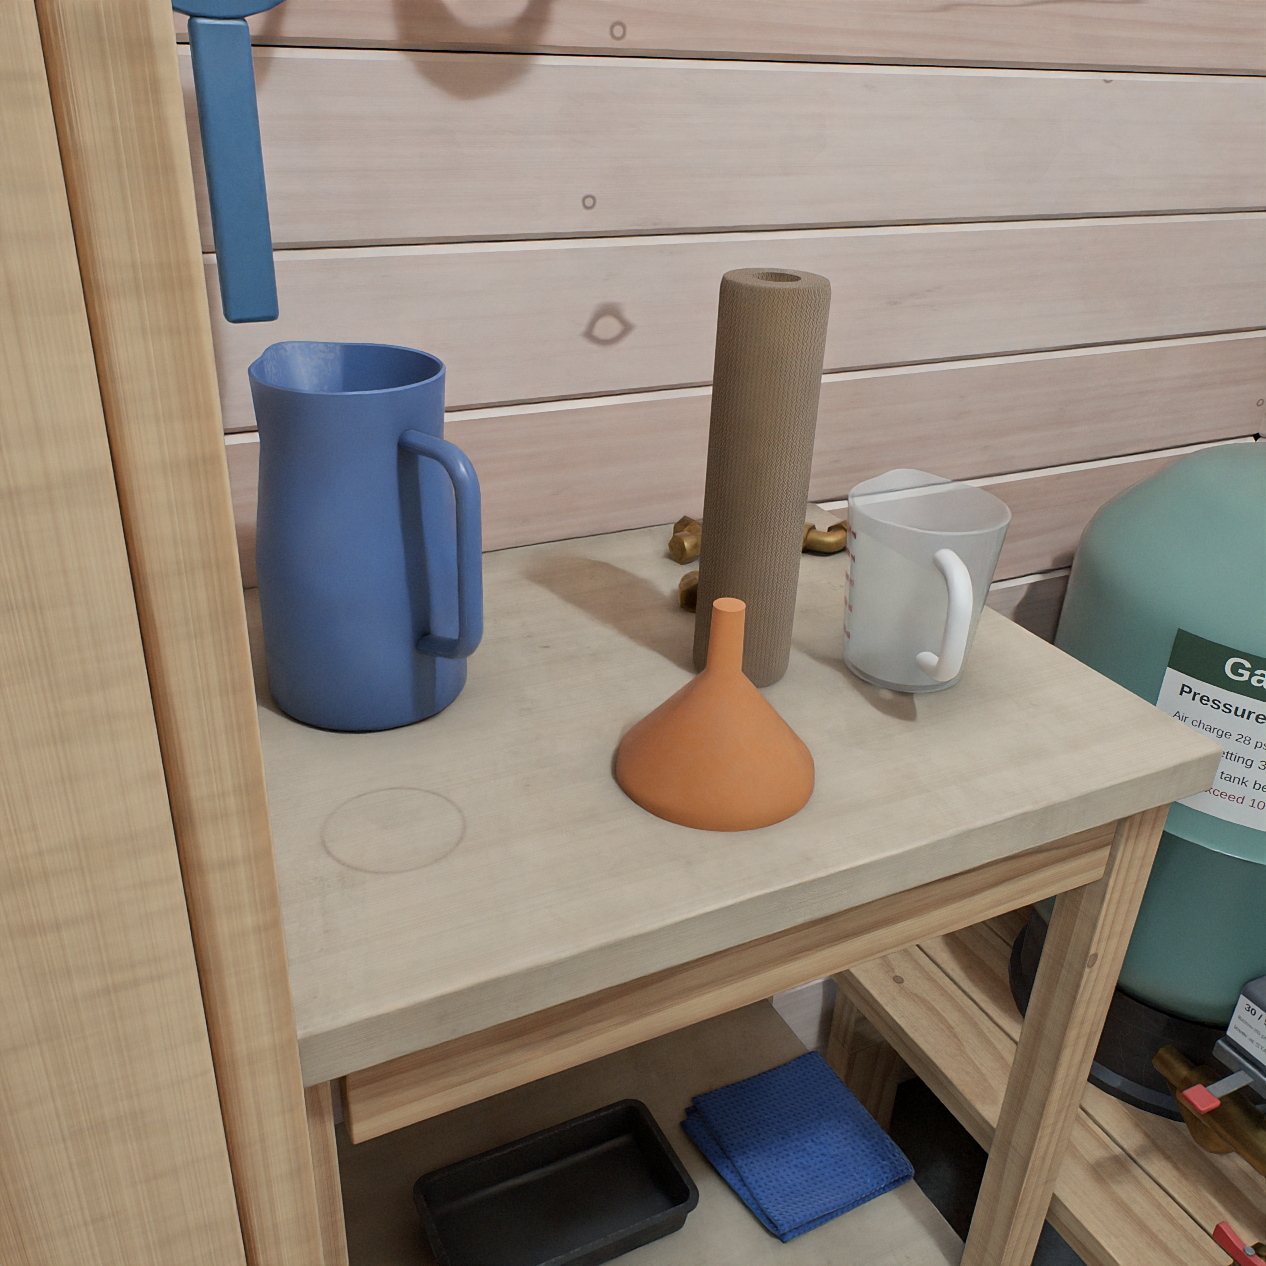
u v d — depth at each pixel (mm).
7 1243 209
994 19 941
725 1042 1206
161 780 185
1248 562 947
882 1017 1290
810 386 673
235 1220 232
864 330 1014
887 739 709
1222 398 1264
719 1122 1103
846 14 882
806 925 641
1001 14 941
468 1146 1083
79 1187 211
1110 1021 1174
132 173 152
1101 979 813
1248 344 1245
